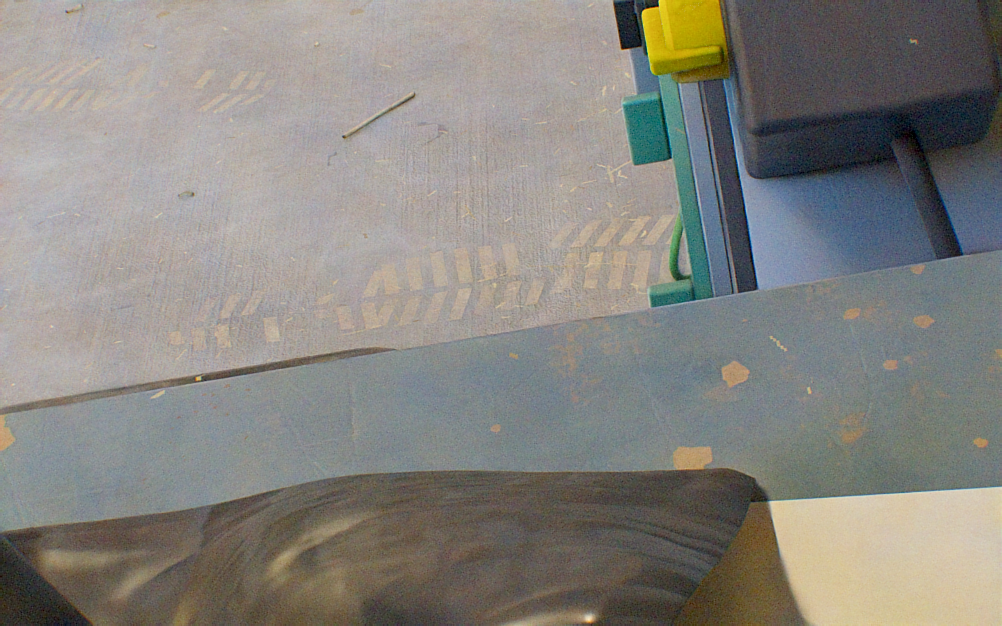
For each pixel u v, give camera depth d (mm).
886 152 825
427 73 2053
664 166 1836
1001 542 392
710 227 918
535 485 401
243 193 1921
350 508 388
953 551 393
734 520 396
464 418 453
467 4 2163
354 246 1814
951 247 795
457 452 444
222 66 2142
